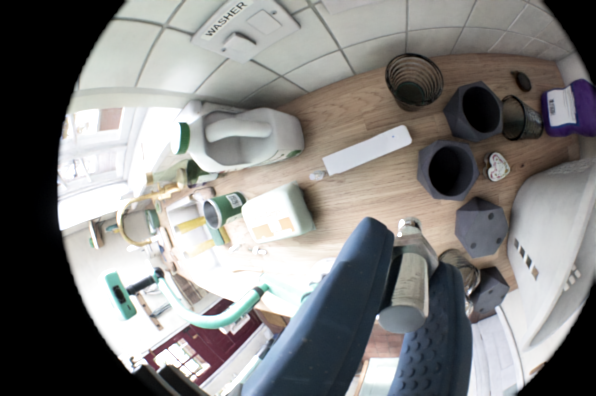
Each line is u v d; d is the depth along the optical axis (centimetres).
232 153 24.1
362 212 34.9
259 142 26.5
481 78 22.3
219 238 47.7
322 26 15.0
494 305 21.0
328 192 36.5
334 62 24.2
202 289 138.5
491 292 21.2
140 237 92.7
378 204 33.7
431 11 12.1
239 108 30.1
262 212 34.1
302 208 33.8
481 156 25.6
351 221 36.0
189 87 16.3
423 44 20.5
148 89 11.0
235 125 19.4
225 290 67.5
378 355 153.2
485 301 21.9
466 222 23.8
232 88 22.2
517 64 17.0
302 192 37.2
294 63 21.8
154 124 27.2
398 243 5.0
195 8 5.7
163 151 26.1
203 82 17.4
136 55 5.1
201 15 7.0
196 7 5.7
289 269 43.9
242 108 30.9
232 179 45.1
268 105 33.8
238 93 24.5
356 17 14.1
